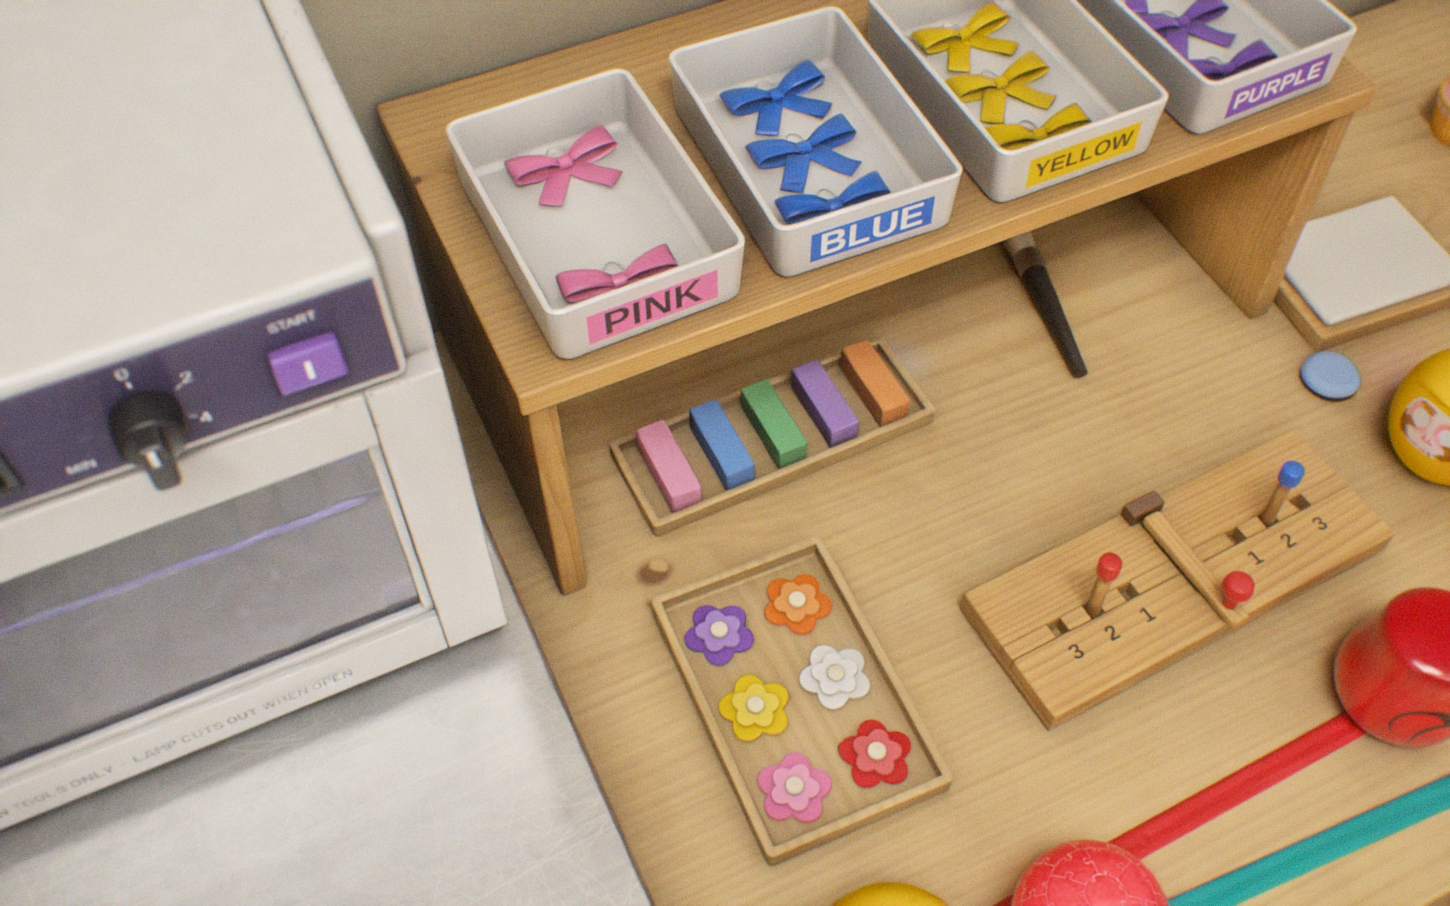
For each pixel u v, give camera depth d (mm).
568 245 754
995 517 894
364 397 533
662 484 887
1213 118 798
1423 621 758
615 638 845
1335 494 878
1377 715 777
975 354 974
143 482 513
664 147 764
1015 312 997
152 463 468
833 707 809
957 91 812
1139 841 769
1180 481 910
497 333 723
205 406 498
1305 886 754
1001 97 819
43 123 528
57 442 480
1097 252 1031
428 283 957
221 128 526
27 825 652
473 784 663
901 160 791
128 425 472
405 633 658
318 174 511
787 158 789
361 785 663
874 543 883
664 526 880
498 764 669
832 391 923
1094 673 806
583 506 901
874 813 763
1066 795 785
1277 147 903
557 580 857
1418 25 1184
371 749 674
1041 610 831
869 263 751
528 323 727
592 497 905
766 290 740
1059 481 911
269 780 665
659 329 724
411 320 533
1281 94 811
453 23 817
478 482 912
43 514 503
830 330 988
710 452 902
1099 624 825
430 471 580
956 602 858
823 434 922
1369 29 1181
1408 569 870
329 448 543
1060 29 837
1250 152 928
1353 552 853
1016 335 984
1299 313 976
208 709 633
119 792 662
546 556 866
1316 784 788
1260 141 821
